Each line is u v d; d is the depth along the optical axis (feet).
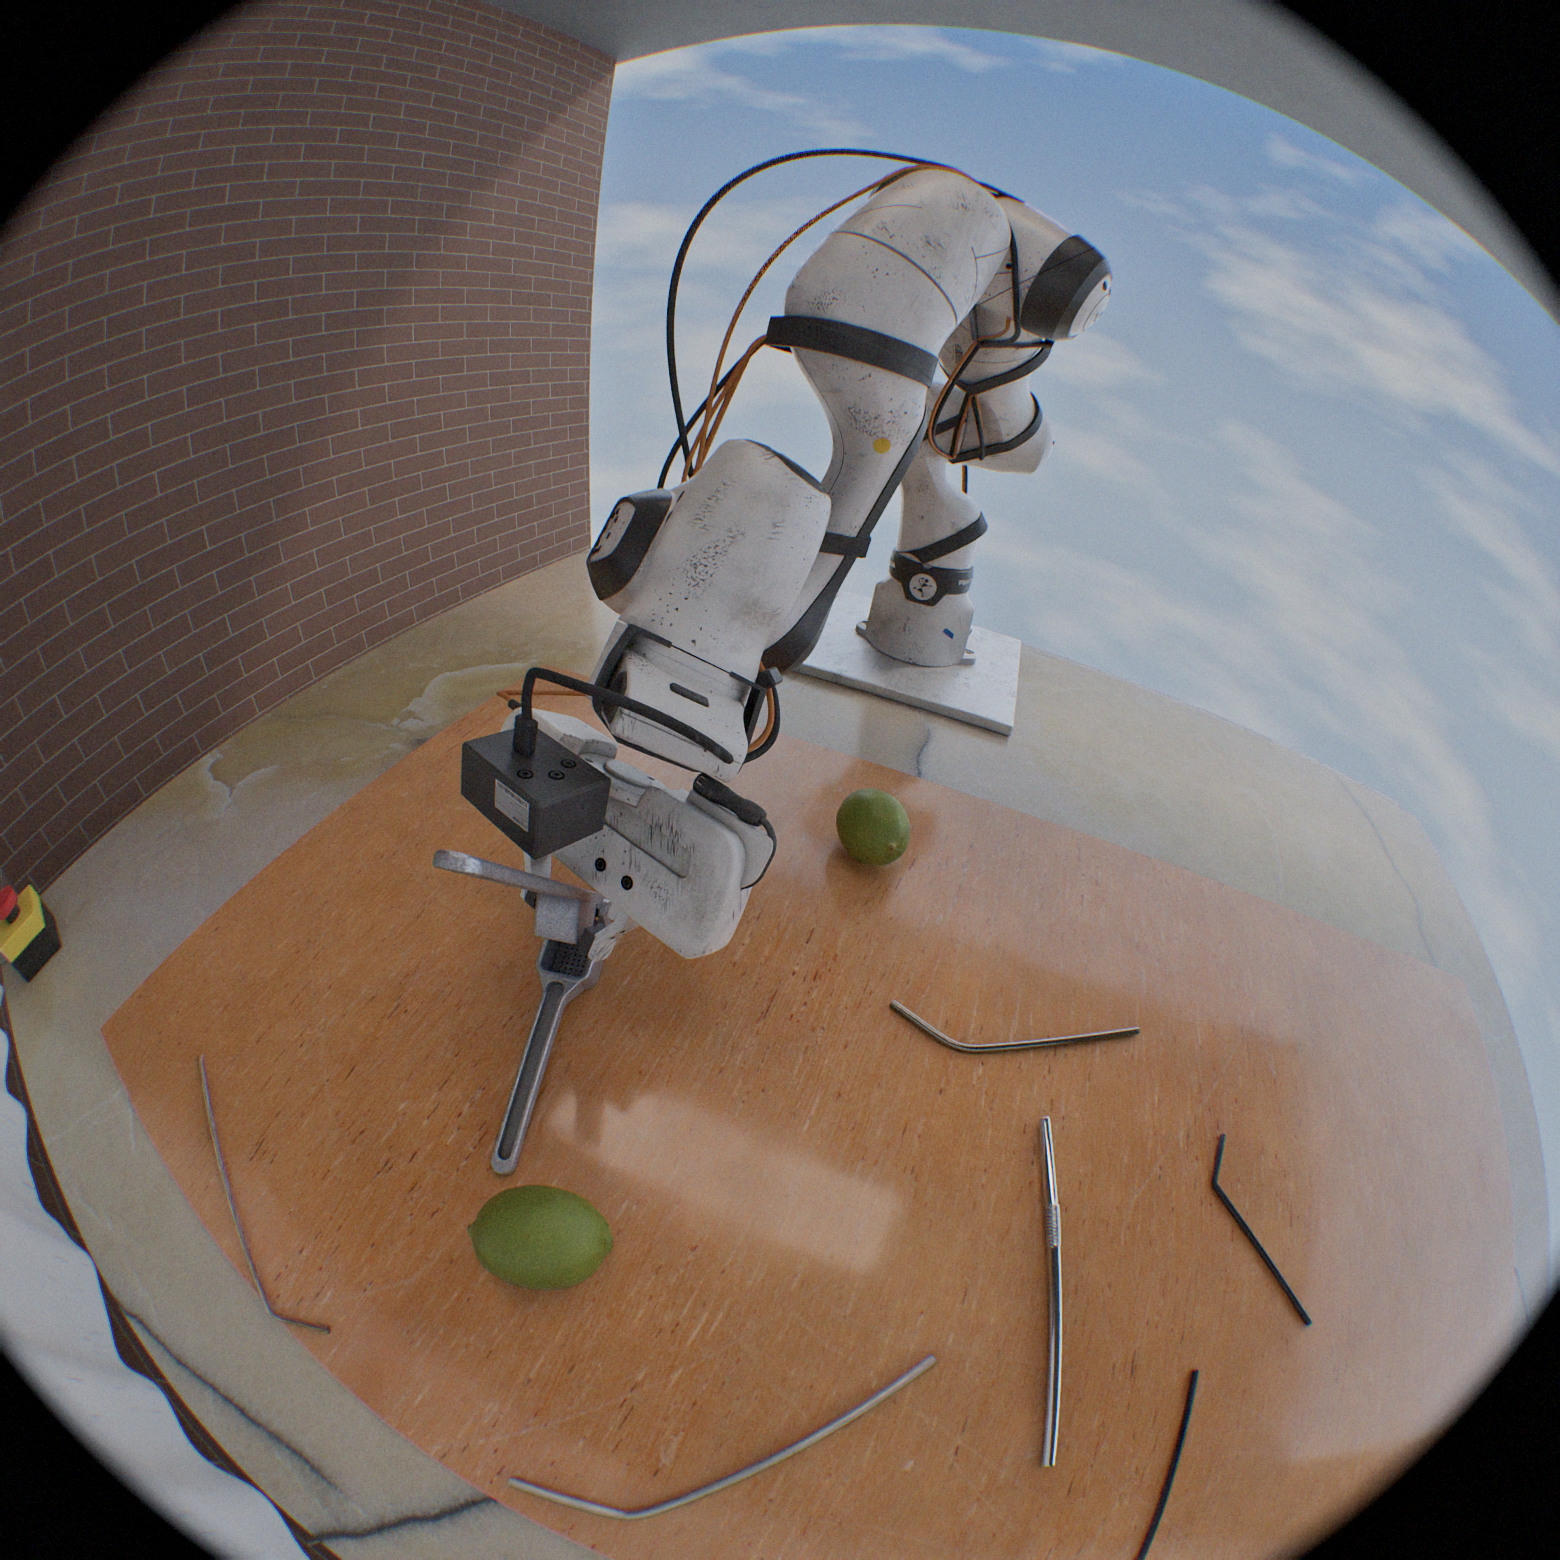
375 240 2.972
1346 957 1.338
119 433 1.892
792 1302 0.748
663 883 1.024
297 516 3.903
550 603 3.012
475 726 2.019
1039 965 1.370
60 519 1.701
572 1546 0.302
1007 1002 1.281
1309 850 1.824
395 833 1.554
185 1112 0.749
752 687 1.071
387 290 3.459
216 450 2.829
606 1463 0.462
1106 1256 0.768
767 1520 0.390
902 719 2.288
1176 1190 0.855
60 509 1.666
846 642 2.703
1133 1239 0.786
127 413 1.871
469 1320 0.636
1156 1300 0.662
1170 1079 1.082
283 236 2.157
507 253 4.368
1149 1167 0.912
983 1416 0.539
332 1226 0.698
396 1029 1.080
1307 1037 1.115
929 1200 0.908
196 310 1.918
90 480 1.830
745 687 1.053
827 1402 0.590
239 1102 0.827
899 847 1.514
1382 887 1.642
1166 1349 0.565
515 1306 0.680
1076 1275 0.747
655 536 1.045
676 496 1.062
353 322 3.365
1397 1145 0.743
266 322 2.588
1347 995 1.210
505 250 4.318
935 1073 1.134
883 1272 0.794
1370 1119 0.846
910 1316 0.721
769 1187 0.928
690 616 0.954
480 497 5.954
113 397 1.673
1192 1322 0.596
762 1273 0.791
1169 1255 0.737
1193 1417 0.408
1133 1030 1.182
